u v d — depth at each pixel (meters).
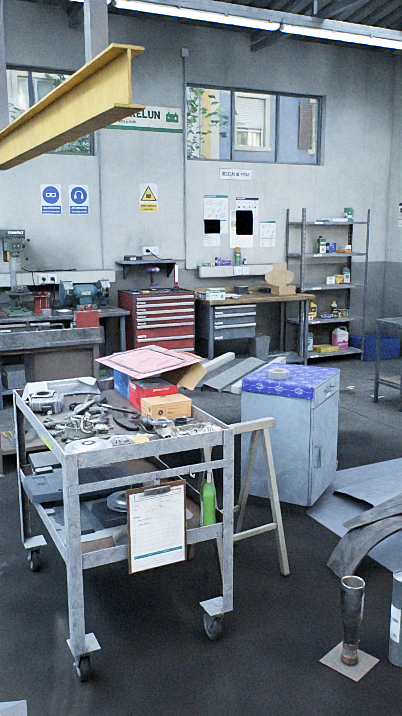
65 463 2.168
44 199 6.344
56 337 4.350
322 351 7.823
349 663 2.487
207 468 2.412
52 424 2.590
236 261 7.323
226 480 2.464
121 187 6.661
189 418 2.695
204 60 6.814
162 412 2.693
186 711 2.264
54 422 2.596
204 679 2.423
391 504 3.296
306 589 3.017
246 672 2.460
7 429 5.386
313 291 7.938
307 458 3.707
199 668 2.483
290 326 7.879
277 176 7.439
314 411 3.648
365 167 7.955
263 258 7.547
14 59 6.008
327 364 7.832
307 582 3.076
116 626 2.744
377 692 2.353
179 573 3.159
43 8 6.041
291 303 7.827
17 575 3.145
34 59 6.083
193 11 5.347
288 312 7.831
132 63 6.490
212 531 2.481
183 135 6.857
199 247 7.164
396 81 7.878
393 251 8.179
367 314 8.372
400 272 8.100
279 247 7.616
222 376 4.335
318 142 7.695
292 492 3.791
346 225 7.982
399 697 2.328
